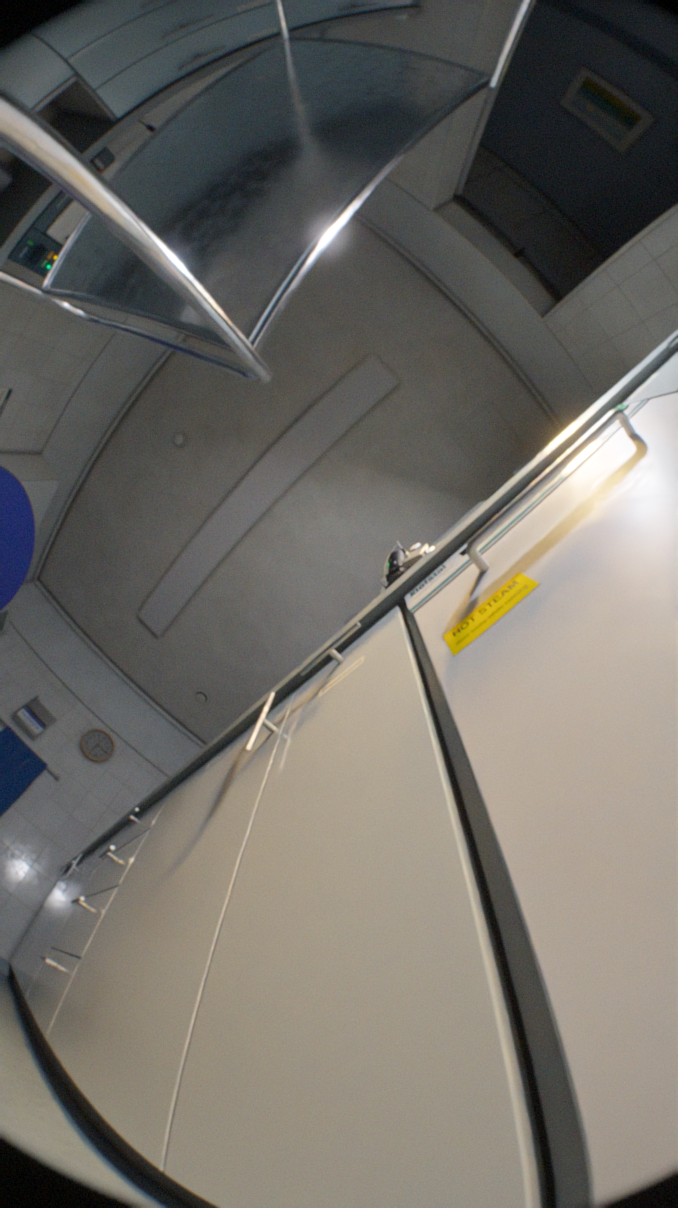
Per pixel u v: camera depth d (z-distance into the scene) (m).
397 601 0.609
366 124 0.223
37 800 1.385
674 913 0.059
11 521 0.596
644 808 0.102
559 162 1.017
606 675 0.173
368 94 0.185
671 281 0.623
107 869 0.610
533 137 0.912
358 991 0.109
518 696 0.220
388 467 2.236
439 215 1.168
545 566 0.317
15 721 1.576
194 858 0.362
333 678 0.543
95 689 2.401
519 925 0.110
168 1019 0.122
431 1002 0.087
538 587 0.301
